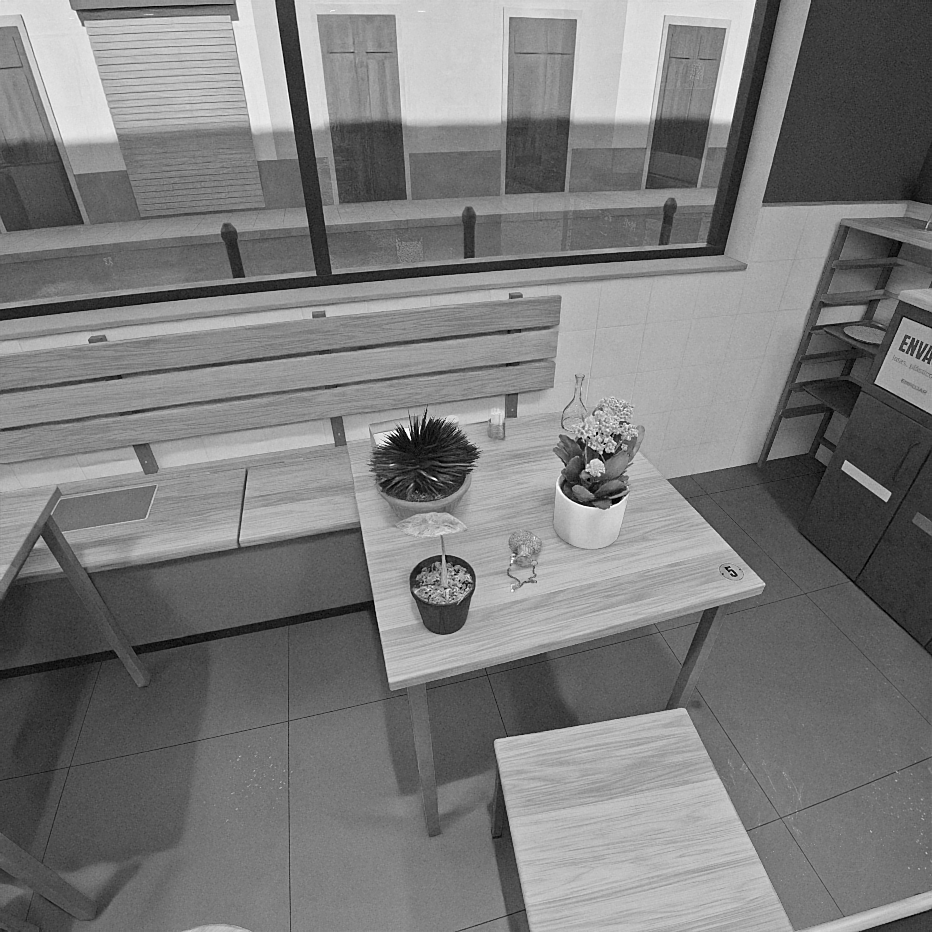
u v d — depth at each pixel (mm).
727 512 2259
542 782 952
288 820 1304
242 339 1567
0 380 1448
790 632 1752
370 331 1655
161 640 1649
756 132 1765
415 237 6976
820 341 2227
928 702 1528
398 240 6847
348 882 1196
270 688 1606
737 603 1858
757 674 1627
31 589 1423
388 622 908
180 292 1616
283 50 1350
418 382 1797
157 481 1728
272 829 1287
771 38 1624
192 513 1589
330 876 1205
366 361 1707
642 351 2023
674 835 875
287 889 1182
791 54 1573
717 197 1936
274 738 1479
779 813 1300
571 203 8415
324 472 1756
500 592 960
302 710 1548
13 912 1122
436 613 839
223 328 1548
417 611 927
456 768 1412
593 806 917
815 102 1646
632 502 1164
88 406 1556
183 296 1625
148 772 1395
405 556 1036
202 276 5651
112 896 1159
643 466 1273
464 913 1147
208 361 1577
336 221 7388
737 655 1685
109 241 6735
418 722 959
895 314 1615
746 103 1723
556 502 1053
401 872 1213
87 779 1374
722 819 893
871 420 1753
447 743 1468
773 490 2378
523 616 916
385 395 1792
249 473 1754
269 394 1741
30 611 1463
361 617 1827
